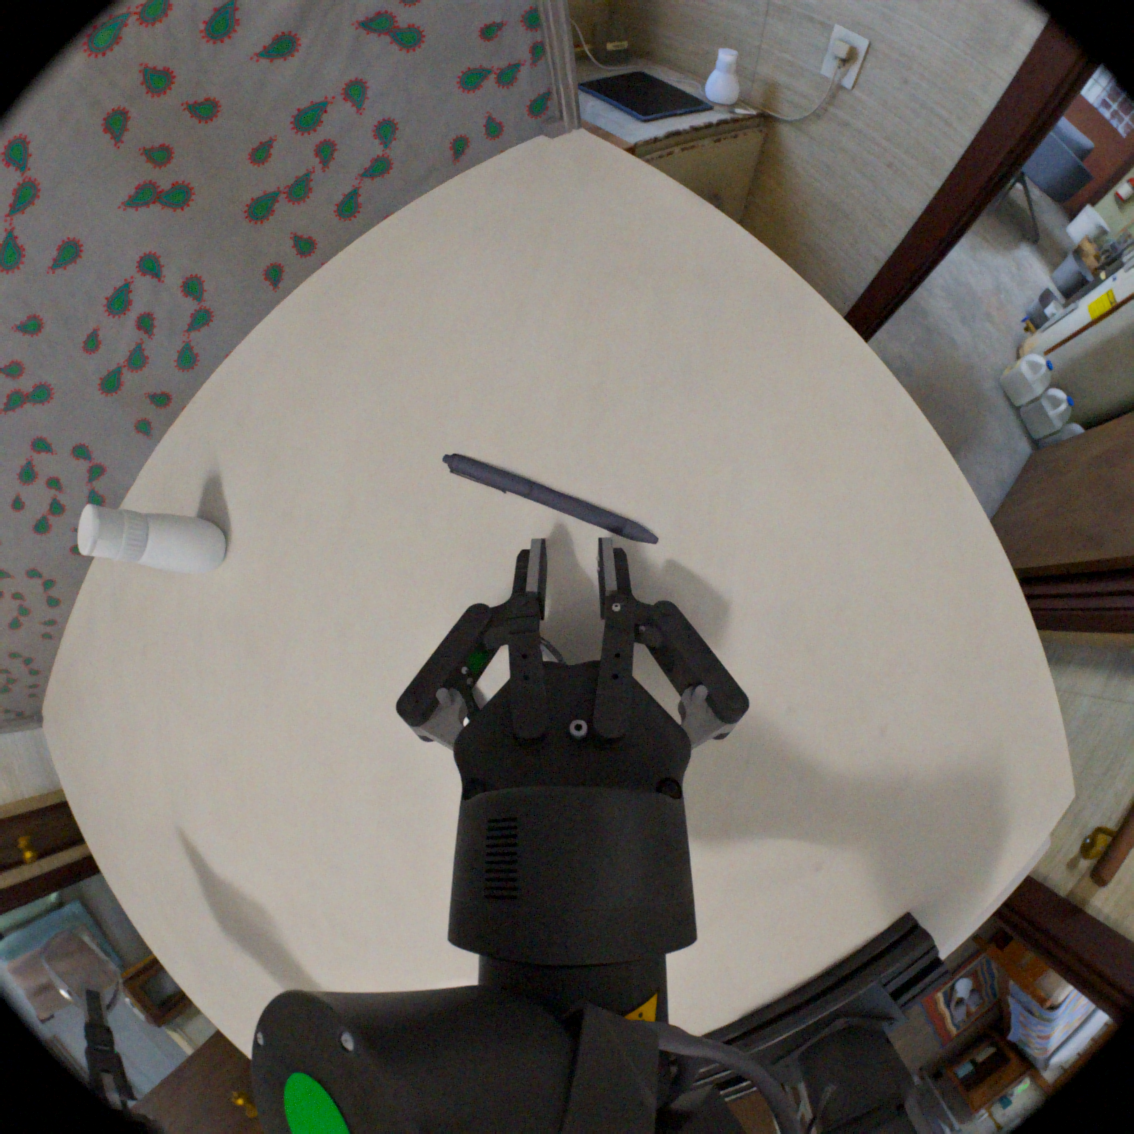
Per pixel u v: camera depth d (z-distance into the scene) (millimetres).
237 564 265
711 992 198
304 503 263
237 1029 218
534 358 256
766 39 305
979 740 198
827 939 194
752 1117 348
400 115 197
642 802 96
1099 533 462
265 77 101
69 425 183
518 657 147
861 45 202
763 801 215
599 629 235
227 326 266
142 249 144
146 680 269
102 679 280
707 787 220
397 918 226
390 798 236
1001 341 1049
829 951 191
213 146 122
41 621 253
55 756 293
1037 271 1040
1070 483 661
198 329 243
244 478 272
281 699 251
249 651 257
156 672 268
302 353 278
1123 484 426
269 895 237
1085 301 565
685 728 137
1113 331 467
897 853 197
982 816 189
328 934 229
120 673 276
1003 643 204
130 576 283
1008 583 207
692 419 242
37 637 254
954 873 185
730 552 232
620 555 198
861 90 283
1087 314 567
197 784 253
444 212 281
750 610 228
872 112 307
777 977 193
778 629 225
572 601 238
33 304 87
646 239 259
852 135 378
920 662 212
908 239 451
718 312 248
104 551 160
